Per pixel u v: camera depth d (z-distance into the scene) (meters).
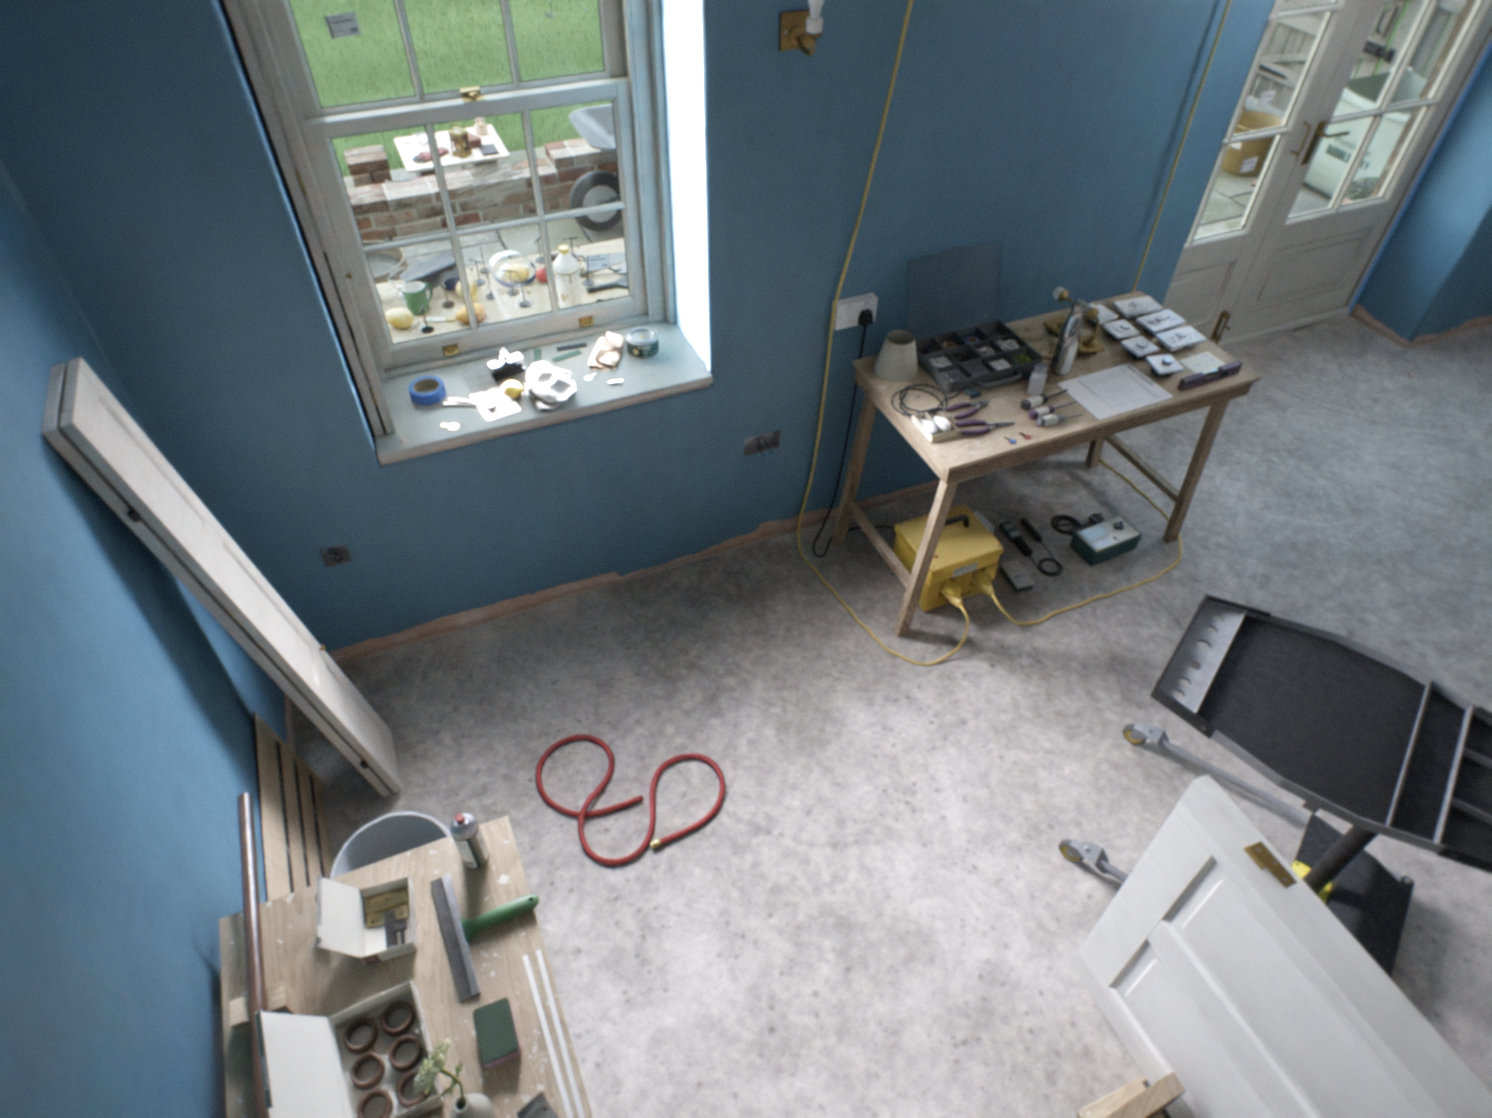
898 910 2.605
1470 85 4.038
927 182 2.823
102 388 1.914
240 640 2.215
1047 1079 2.309
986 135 2.796
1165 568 3.550
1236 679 2.276
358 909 1.755
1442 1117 1.491
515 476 2.940
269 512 2.673
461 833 1.758
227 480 2.554
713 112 2.412
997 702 3.105
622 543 3.331
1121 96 2.899
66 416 1.740
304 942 1.750
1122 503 3.807
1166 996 2.116
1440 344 4.667
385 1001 1.664
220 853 1.990
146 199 2.034
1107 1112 2.243
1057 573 3.520
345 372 2.488
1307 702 2.230
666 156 2.760
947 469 2.717
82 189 1.975
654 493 3.230
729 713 3.063
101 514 1.896
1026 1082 2.303
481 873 1.849
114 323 2.175
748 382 3.066
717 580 3.481
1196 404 3.023
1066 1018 2.409
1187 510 3.529
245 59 1.981
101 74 1.859
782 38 2.347
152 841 1.663
